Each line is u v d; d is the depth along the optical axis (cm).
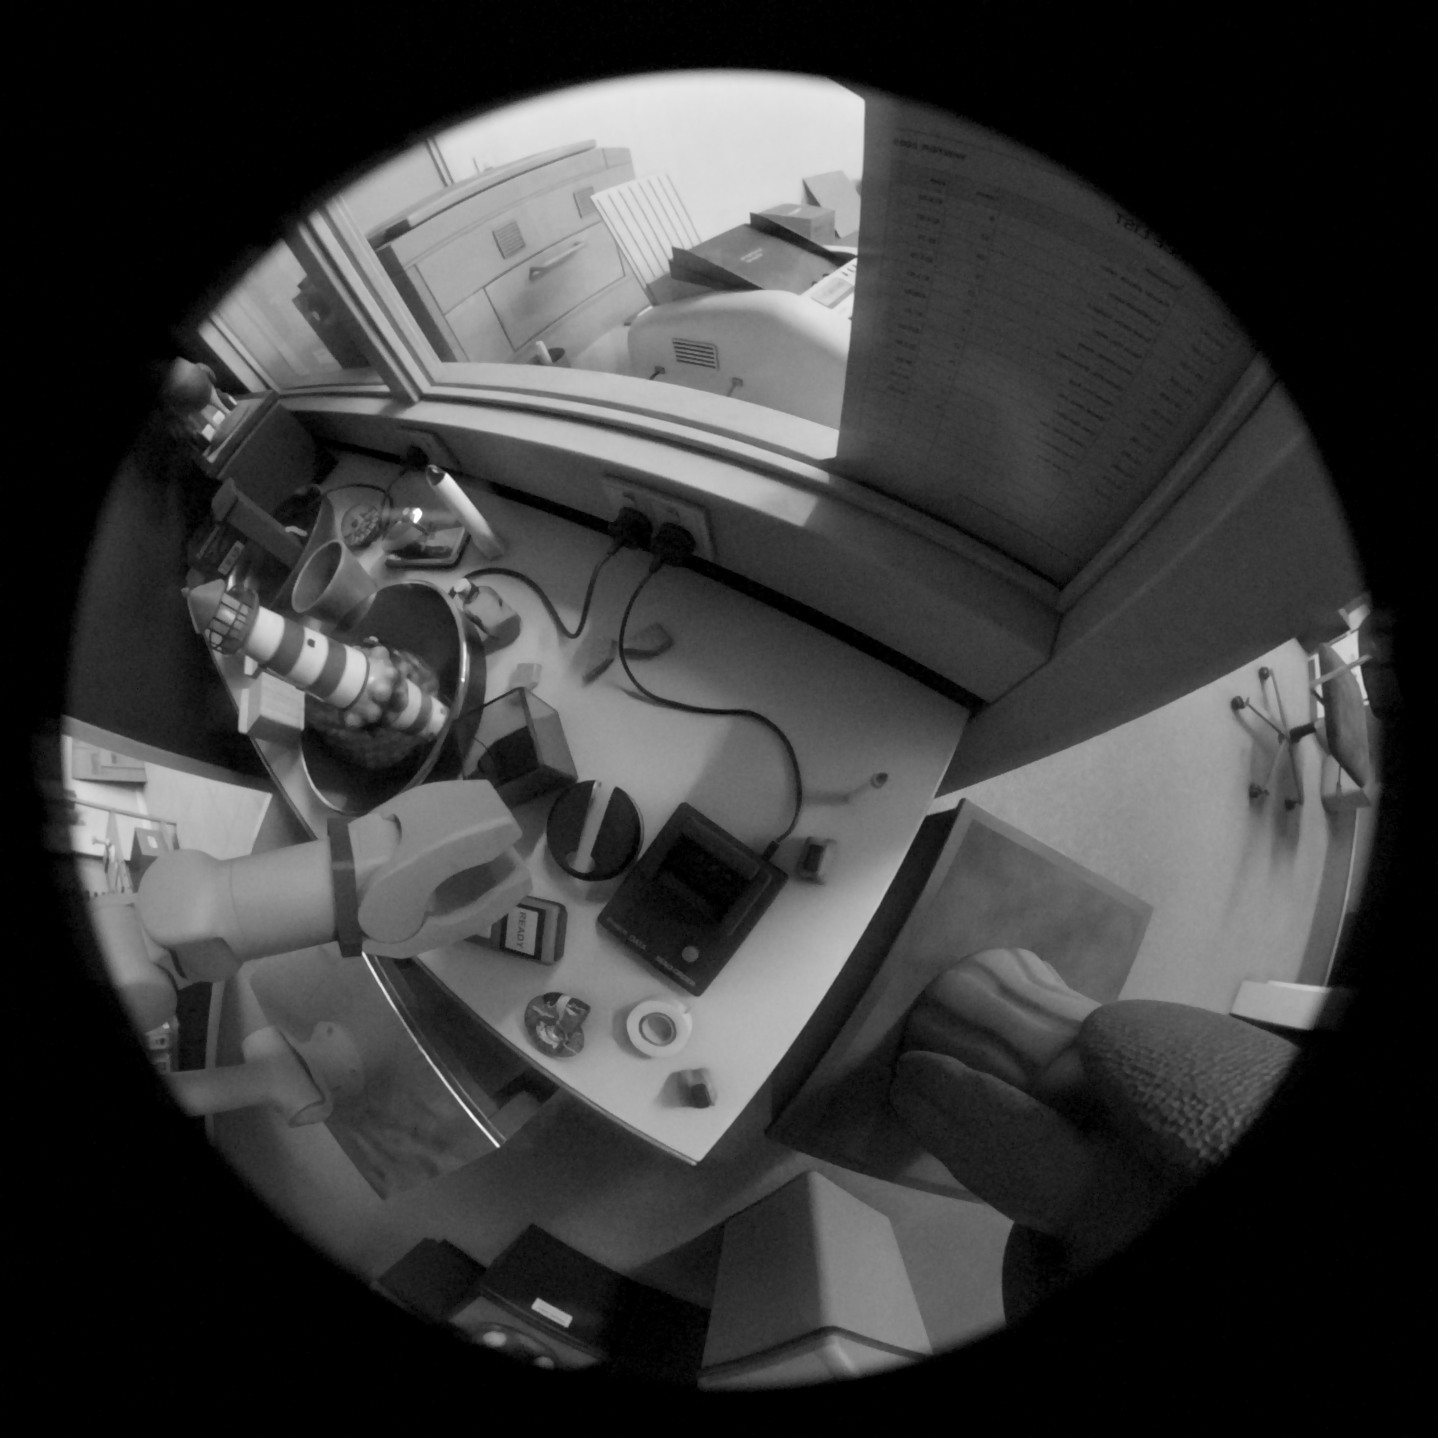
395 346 36.6
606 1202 91.9
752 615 46.0
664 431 36.3
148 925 10.6
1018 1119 22.5
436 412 44.2
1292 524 8.1
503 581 50.5
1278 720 104.1
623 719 44.5
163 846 124.5
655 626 45.4
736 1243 74.2
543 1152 97.9
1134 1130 11.4
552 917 37.4
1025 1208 17.0
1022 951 50.4
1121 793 109.4
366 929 20.7
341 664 35.4
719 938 37.1
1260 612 12.6
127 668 60.4
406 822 24.8
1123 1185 11.1
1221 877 95.8
